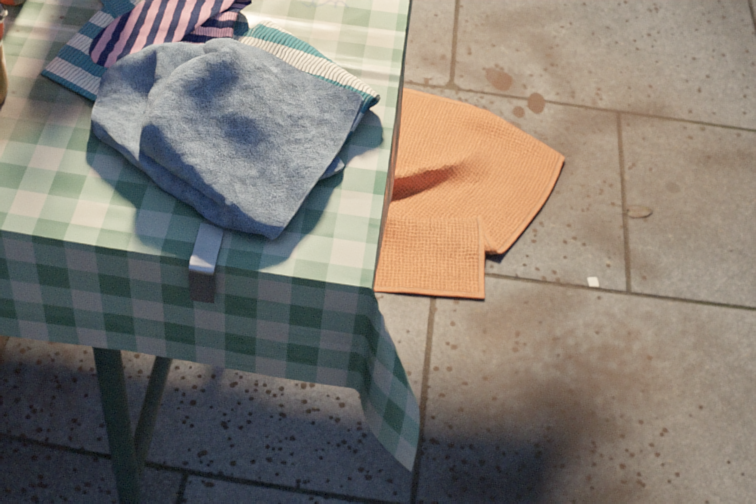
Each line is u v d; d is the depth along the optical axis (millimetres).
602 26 2148
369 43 996
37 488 1441
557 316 1663
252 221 827
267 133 876
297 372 890
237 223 828
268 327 857
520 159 1881
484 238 1748
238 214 826
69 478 1454
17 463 1466
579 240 1770
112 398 1033
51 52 977
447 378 1584
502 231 1771
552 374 1590
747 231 1787
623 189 1851
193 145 855
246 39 981
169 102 870
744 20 2178
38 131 909
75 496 1436
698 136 1942
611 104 1994
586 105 1989
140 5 1005
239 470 1473
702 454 1494
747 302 1684
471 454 1497
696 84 2039
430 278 1702
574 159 1894
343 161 895
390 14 1025
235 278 824
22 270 861
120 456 1110
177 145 850
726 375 1588
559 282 1710
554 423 1532
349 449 1500
